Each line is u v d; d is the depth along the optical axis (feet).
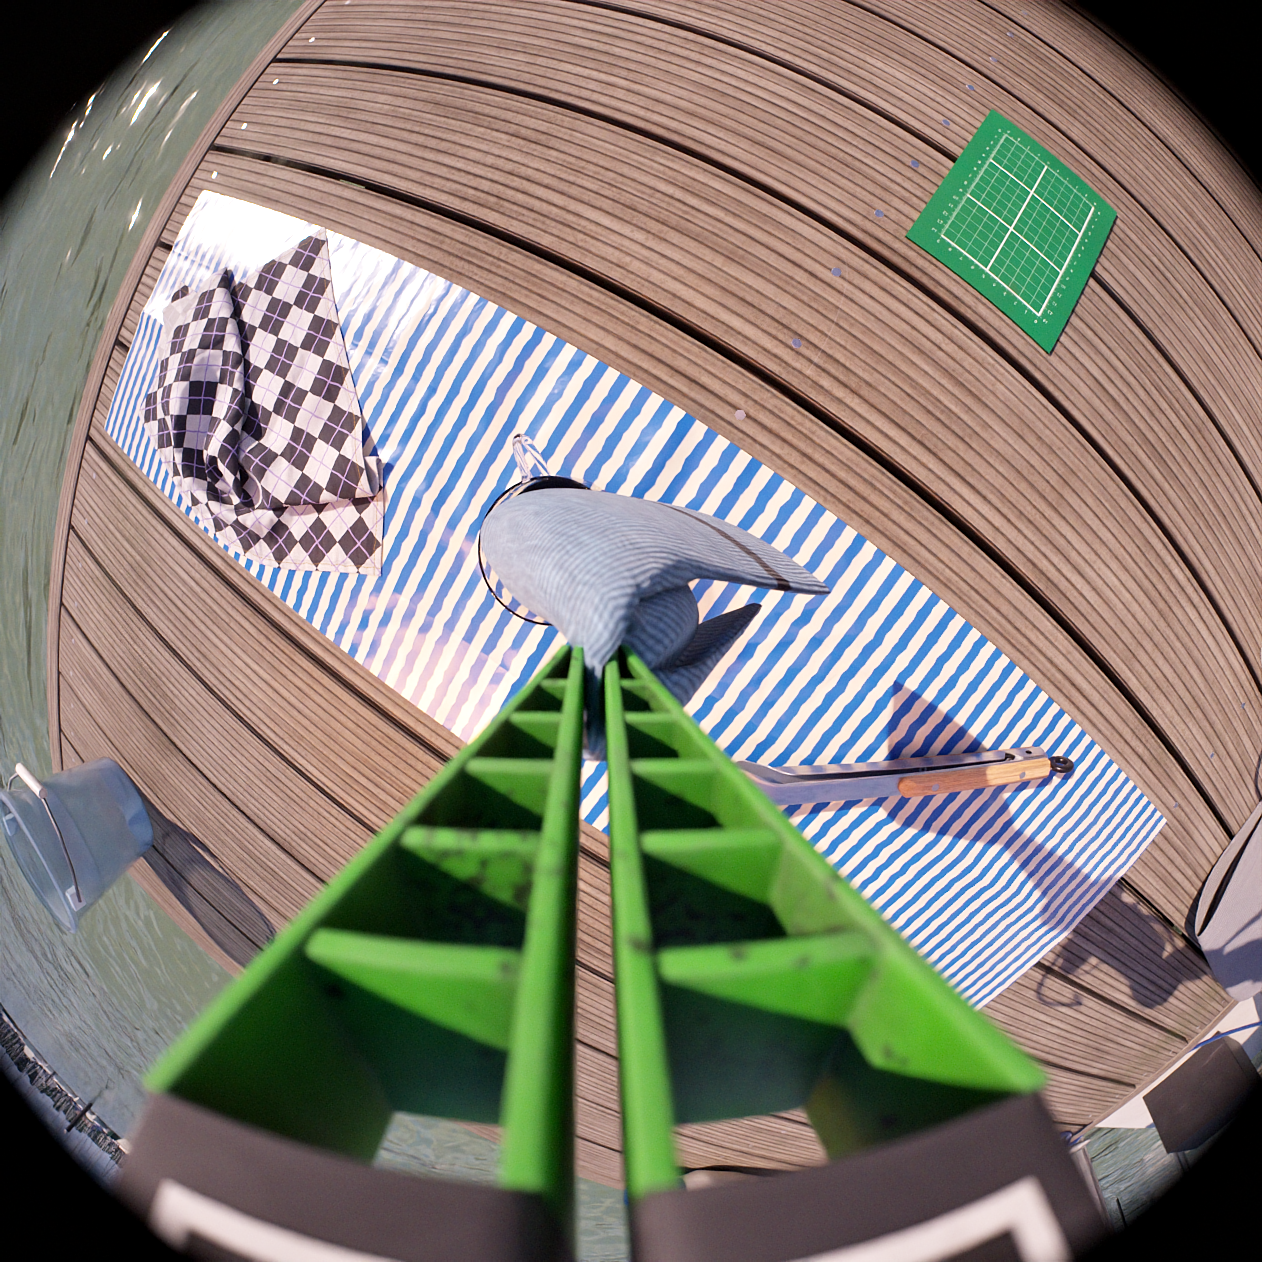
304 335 1.197
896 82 0.824
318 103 0.997
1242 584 0.975
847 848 1.339
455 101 0.982
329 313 1.172
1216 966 1.040
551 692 0.248
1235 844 1.134
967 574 1.133
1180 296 0.820
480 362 1.166
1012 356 0.995
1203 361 0.854
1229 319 0.785
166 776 1.709
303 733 1.503
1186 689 1.085
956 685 1.194
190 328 1.176
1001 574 1.119
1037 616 1.126
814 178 0.953
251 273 1.158
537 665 1.325
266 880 1.734
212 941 1.985
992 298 0.954
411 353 1.179
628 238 1.054
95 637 1.616
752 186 0.983
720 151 0.964
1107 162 0.753
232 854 1.738
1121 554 1.048
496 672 1.347
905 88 0.826
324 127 1.023
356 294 1.155
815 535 1.164
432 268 1.122
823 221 1.004
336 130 1.025
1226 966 1.019
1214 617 1.020
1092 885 1.269
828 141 0.916
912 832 1.290
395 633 1.366
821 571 1.180
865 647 1.205
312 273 1.147
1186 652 1.063
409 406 1.216
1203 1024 1.375
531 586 0.395
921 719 1.230
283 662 1.452
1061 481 1.039
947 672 1.190
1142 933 1.290
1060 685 1.154
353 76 0.964
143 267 1.199
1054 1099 1.571
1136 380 0.928
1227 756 1.095
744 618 0.511
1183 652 1.065
